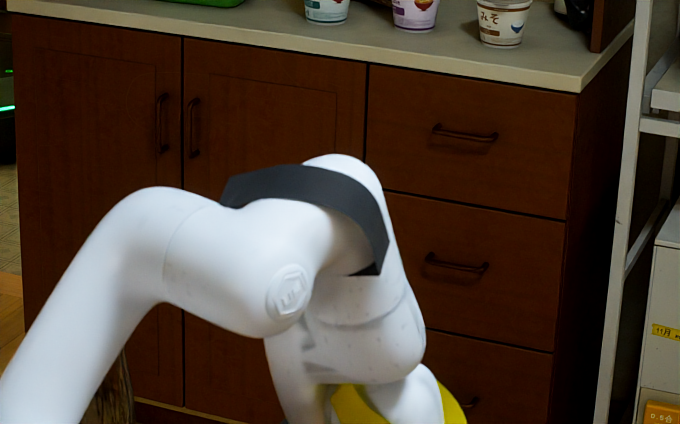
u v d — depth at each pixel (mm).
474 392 2739
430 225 2663
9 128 4375
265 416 2924
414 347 1213
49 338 1128
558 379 2729
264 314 1080
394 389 1257
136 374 3007
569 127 2511
